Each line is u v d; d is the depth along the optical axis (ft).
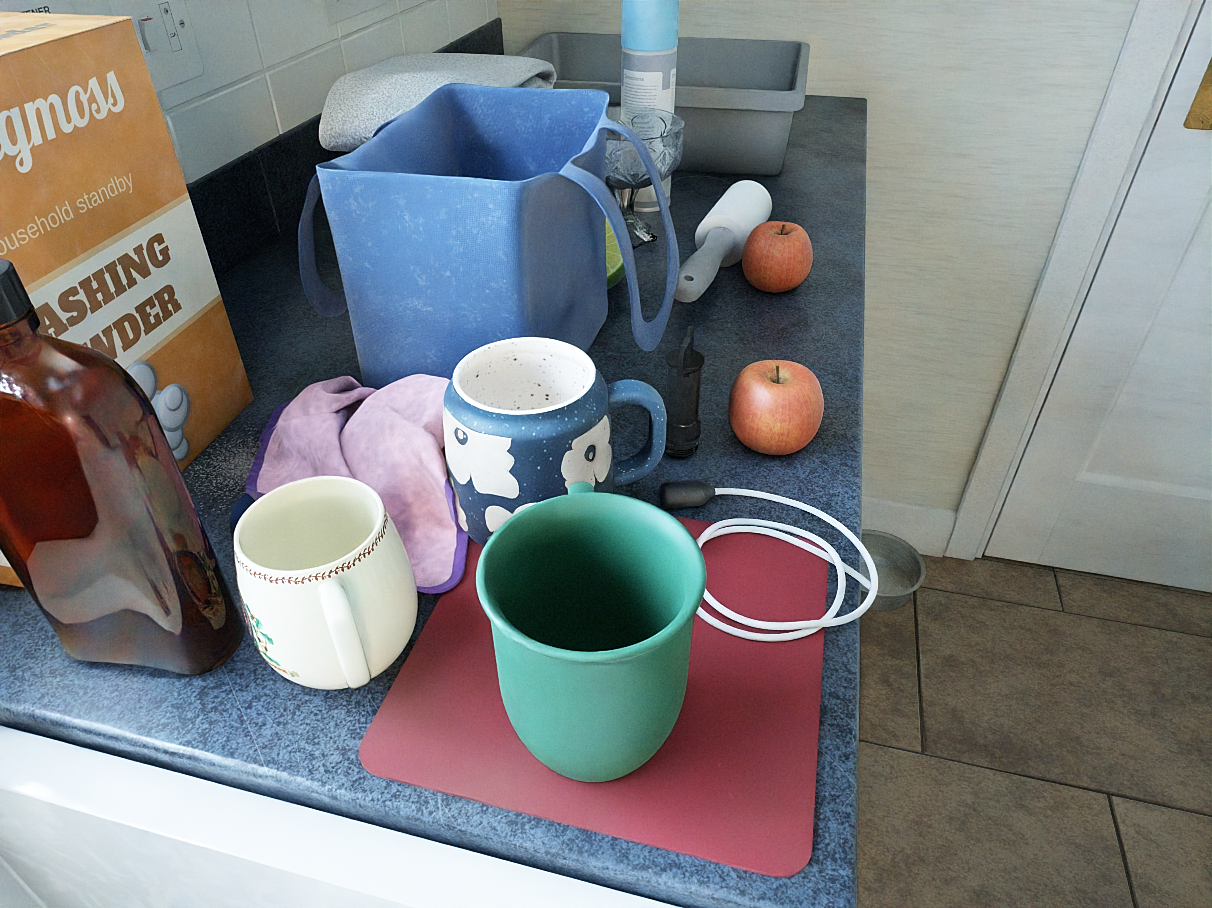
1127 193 4.134
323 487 1.351
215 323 1.844
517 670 1.037
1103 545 5.408
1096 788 4.372
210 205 2.461
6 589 1.529
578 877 1.156
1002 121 4.067
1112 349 4.610
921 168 4.294
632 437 1.888
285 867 1.161
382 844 1.185
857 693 1.337
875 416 5.261
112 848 1.294
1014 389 4.850
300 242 1.822
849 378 2.078
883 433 5.321
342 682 1.300
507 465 1.382
